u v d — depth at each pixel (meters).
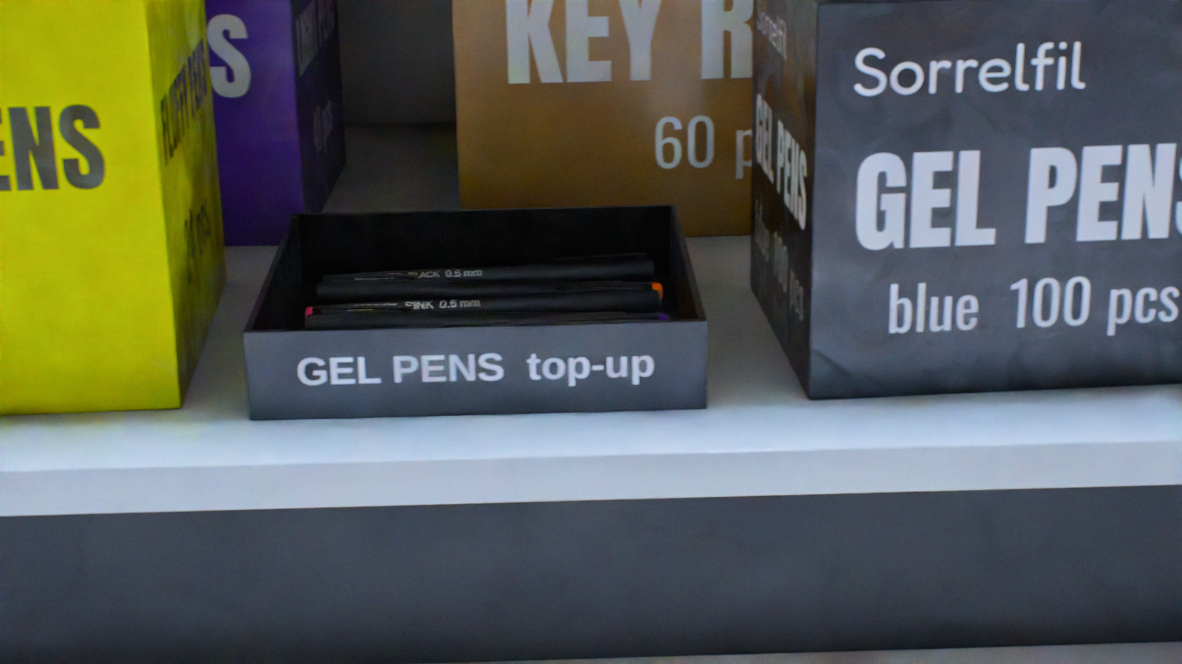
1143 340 0.744
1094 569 0.751
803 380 0.749
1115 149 0.718
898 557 0.746
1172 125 0.717
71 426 0.728
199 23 0.831
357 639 0.750
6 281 0.721
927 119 0.708
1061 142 0.715
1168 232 0.730
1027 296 0.734
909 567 0.748
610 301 0.821
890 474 0.702
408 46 1.165
